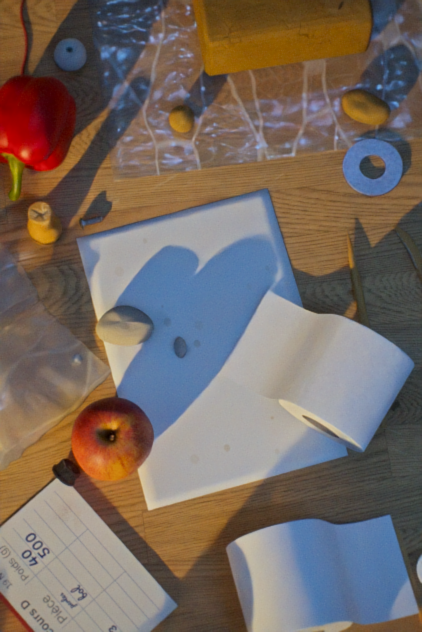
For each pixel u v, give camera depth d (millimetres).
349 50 1478
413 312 1430
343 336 1337
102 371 1411
